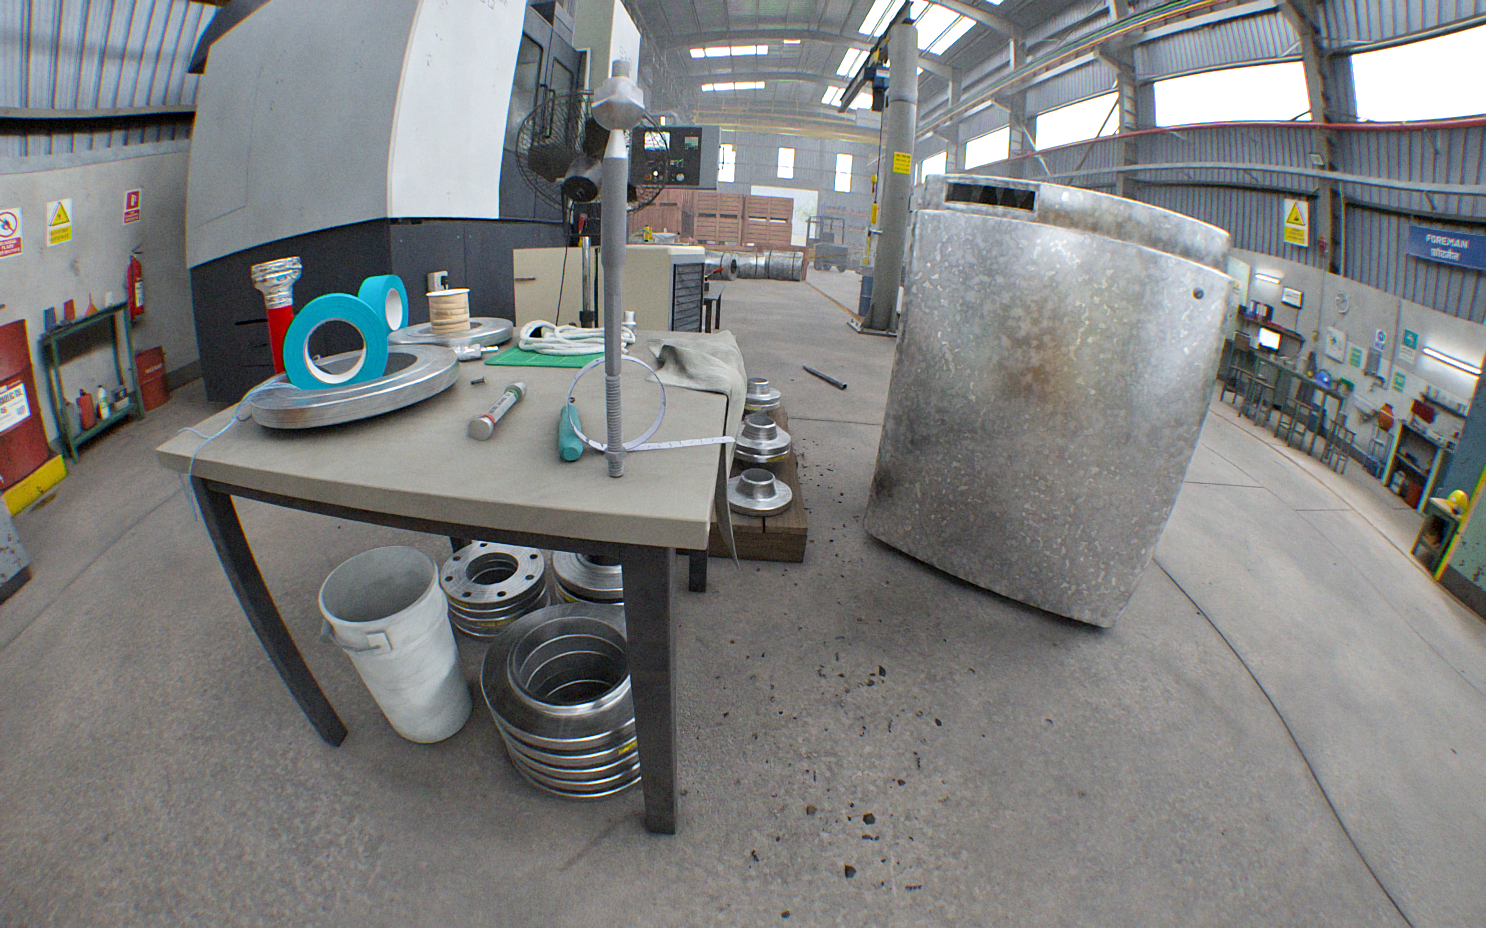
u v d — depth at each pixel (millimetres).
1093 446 859
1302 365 2628
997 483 1017
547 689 764
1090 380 830
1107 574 904
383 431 433
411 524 389
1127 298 737
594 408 519
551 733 557
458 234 2089
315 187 1469
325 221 1533
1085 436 865
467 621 884
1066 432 889
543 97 2648
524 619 746
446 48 1478
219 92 1164
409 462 375
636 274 2445
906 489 1193
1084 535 916
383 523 391
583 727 573
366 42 1215
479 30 1631
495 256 2499
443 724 672
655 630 411
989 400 985
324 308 446
